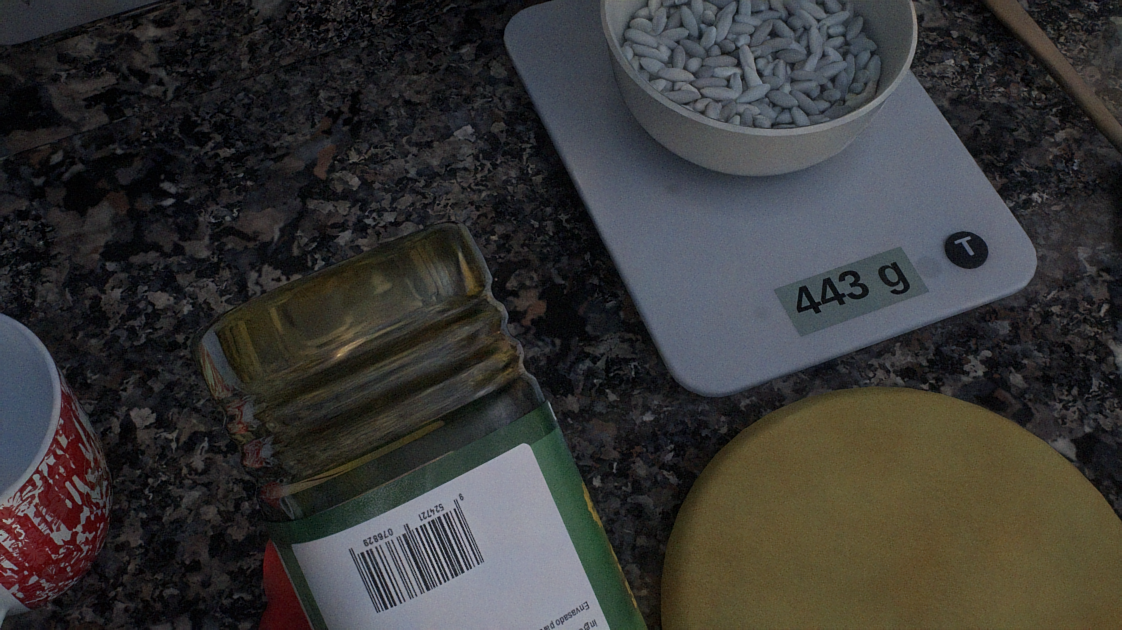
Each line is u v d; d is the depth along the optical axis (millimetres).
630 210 559
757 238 554
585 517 357
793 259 549
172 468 509
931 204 566
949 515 480
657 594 490
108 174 581
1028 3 656
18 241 561
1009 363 547
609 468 516
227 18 575
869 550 471
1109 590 468
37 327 539
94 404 522
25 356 454
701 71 550
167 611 480
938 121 591
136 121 597
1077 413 536
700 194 564
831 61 555
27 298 546
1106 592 468
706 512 478
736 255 549
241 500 503
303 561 344
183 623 477
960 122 614
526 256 566
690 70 552
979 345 551
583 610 349
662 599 469
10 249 558
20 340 442
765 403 533
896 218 562
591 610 350
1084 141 611
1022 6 655
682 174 570
